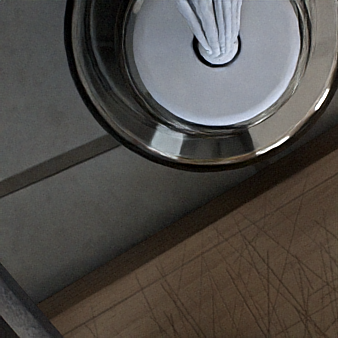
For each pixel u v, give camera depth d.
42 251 0.200
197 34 0.117
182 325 0.185
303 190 0.179
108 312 0.184
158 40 0.126
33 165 0.196
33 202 0.197
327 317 0.185
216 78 0.127
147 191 0.197
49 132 0.194
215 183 0.197
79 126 0.194
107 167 0.196
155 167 0.196
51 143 0.195
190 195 0.197
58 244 0.199
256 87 0.127
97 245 0.200
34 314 0.075
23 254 0.200
